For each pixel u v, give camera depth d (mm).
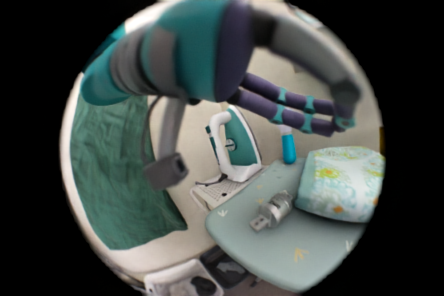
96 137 89
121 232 91
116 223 94
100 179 97
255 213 91
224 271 255
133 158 200
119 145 153
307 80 153
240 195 142
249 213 94
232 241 58
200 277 173
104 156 115
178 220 244
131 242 99
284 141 213
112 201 114
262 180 176
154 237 184
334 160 67
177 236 300
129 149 186
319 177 52
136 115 199
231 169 248
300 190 59
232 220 88
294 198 89
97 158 95
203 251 360
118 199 133
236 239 59
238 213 99
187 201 376
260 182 170
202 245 375
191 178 404
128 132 180
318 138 189
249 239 56
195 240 356
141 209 184
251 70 309
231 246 52
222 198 177
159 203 232
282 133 216
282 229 53
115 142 141
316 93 148
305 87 172
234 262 323
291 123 54
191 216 375
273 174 188
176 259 237
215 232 73
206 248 386
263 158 396
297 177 136
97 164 94
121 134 158
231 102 59
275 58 199
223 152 237
